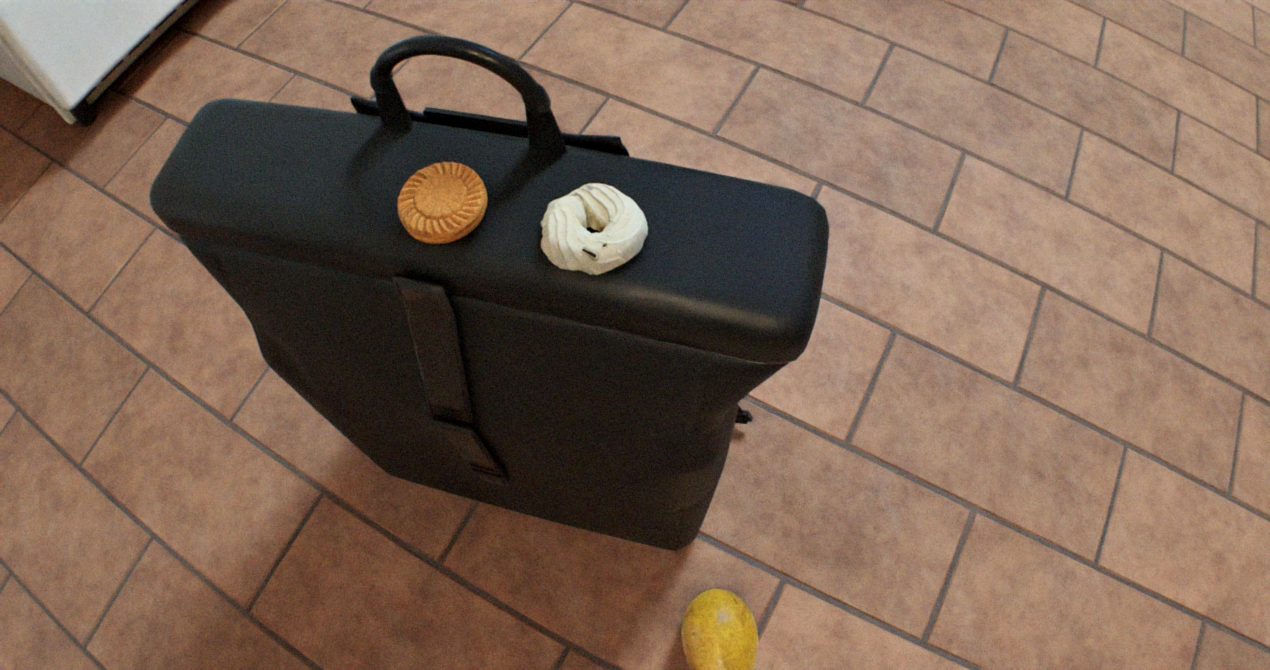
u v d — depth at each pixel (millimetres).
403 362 434
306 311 418
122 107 958
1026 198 883
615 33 997
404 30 1006
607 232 342
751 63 976
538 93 340
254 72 978
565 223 343
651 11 1019
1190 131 951
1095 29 1040
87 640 638
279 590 671
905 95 954
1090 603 669
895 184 887
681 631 633
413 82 958
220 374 770
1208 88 997
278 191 372
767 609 676
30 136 942
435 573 684
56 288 822
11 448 724
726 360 372
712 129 920
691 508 555
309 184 373
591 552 696
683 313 347
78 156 919
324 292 403
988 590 679
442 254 357
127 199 880
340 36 1005
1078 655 648
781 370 779
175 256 839
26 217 872
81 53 817
